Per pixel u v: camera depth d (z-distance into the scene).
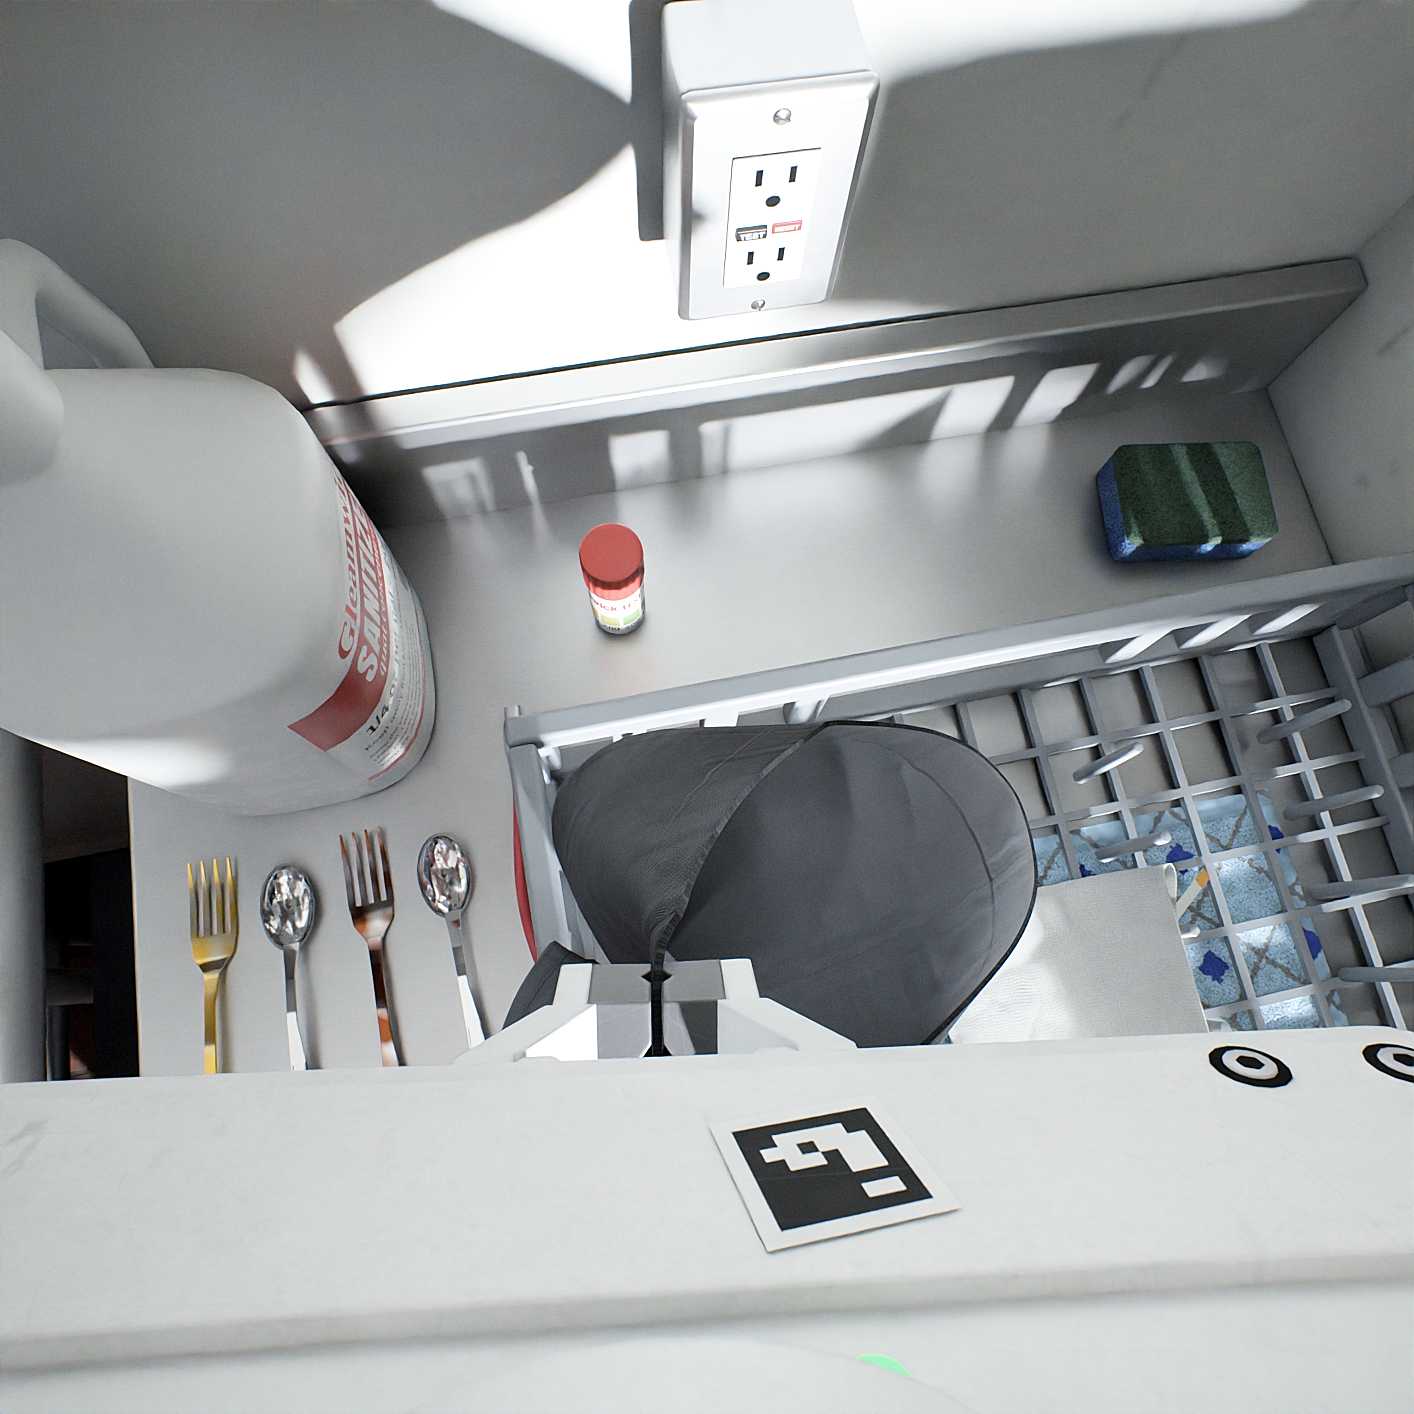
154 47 0.313
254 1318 0.073
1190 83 0.418
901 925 0.328
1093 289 0.548
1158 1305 0.078
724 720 0.505
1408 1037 0.115
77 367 0.439
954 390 0.574
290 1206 0.085
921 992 0.316
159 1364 0.072
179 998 0.511
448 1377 0.071
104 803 1.086
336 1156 0.092
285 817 0.539
